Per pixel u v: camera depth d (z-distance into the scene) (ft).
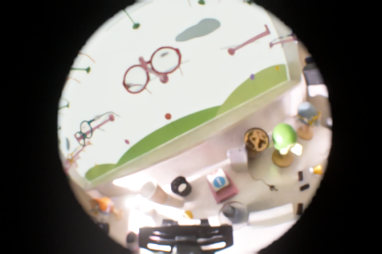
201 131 0.921
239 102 0.989
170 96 0.863
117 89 0.727
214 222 0.664
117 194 1.421
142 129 0.946
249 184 0.857
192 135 0.936
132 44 0.573
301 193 0.397
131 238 0.563
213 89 0.896
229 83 0.890
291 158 0.721
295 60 0.638
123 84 0.370
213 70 0.817
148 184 1.150
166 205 1.047
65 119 0.608
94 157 0.971
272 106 1.088
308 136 0.712
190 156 1.187
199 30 0.620
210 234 0.269
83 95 0.618
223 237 0.268
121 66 0.643
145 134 0.974
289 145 0.614
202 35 0.649
